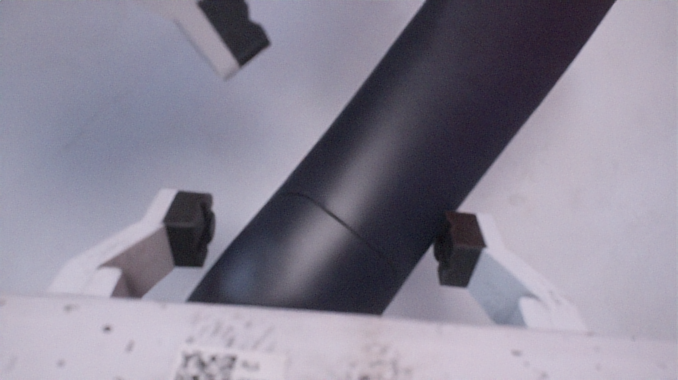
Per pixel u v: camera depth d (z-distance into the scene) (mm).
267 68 198
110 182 187
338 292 119
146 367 76
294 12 202
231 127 194
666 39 214
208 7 90
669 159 206
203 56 101
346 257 120
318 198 123
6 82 189
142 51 195
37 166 186
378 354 81
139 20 197
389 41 204
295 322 85
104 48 194
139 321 82
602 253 198
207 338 81
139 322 82
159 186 188
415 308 189
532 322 98
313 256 119
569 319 100
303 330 83
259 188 191
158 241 116
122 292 102
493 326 89
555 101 206
